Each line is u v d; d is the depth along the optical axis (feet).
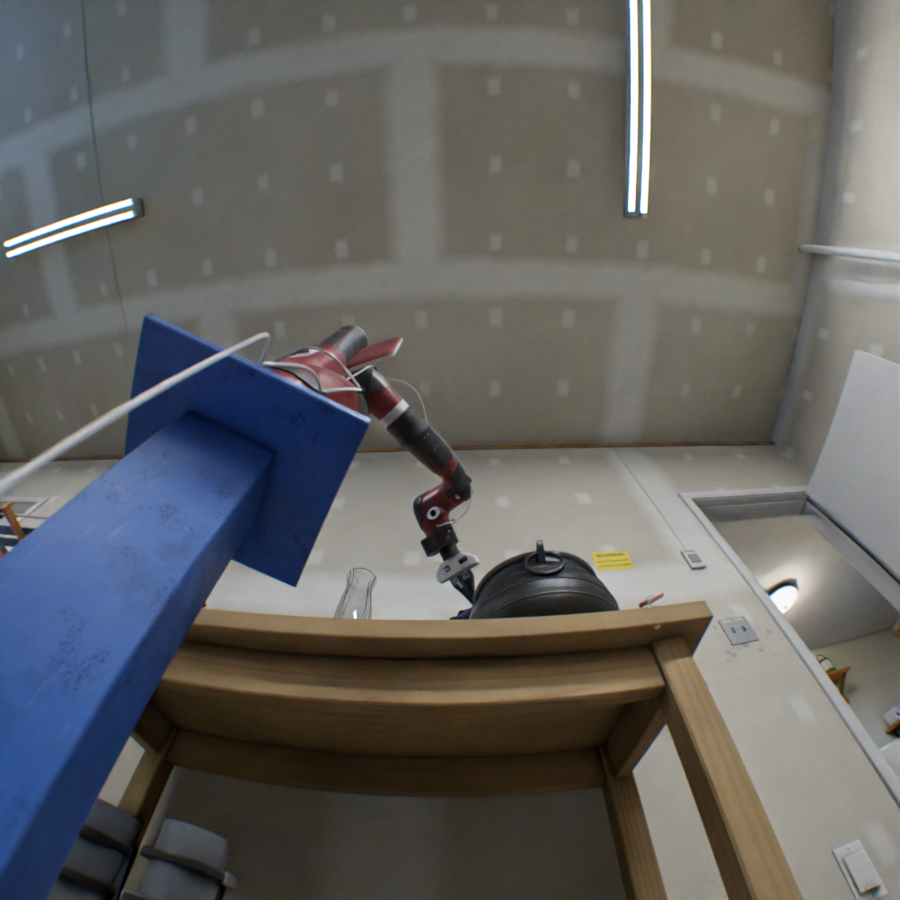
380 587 4.861
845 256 5.131
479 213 6.253
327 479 1.287
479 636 2.018
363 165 5.860
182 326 7.063
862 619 9.001
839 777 2.256
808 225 5.930
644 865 1.862
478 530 5.833
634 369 7.488
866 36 3.601
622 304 6.917
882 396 4.467
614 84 5.118
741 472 6.972
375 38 4.835
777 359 7.258
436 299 6.952
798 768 2.434
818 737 2.618
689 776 1.475
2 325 6.762
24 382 7.459
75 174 5.479
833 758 2.412
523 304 6.976
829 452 5.596
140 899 1.048
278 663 2.031
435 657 2.096
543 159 5.797
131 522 0.759
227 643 2.107
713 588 4.494
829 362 6.209
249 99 5.213
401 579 4.984
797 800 2.209
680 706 1.672
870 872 1.558
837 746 2.492
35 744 0.369
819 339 6.401
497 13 4.632
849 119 4.507
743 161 5.528
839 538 5.437
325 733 2.592
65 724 0.415
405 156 5.804
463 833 2.427
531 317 7.082
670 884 1.924
